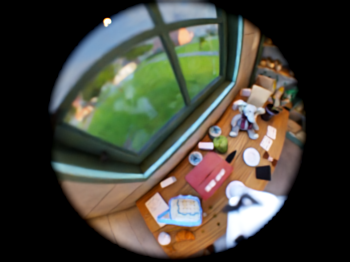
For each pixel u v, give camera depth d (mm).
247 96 599
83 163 124
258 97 372
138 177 275
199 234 253
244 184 324
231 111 594
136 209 524
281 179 573
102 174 154
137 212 501
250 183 311
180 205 385
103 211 253
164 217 358
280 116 381
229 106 625
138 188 358
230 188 335
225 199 324
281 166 656
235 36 202
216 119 570
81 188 117
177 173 510
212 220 282
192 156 460
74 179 89
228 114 592
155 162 335
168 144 360
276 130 363
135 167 313
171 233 293
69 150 105
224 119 585
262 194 136
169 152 337
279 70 450
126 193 305
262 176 257
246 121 419
